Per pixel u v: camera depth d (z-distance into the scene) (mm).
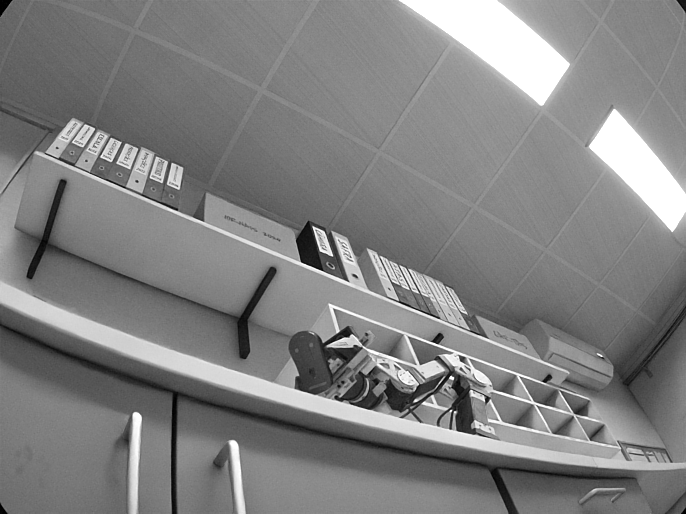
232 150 2282
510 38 2206
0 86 1813
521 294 3124
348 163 2433
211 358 1475
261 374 1546
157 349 494
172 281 1552
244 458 473
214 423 488
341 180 2474
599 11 2203
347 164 2435
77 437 376
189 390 501
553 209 2823
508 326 3185
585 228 2951
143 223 1430
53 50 1824
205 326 1577
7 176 1519
